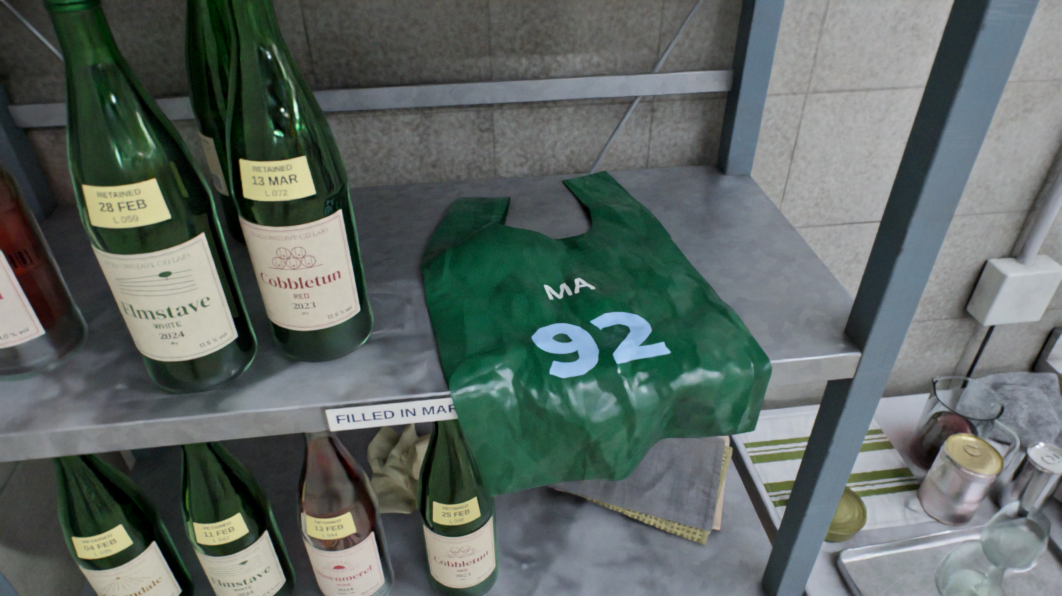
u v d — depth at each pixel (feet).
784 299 2.222
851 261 3.509
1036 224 3.440
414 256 2.424
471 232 2.533
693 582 2.873
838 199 3.277
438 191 2.803
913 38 2.860
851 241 3.434
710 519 3.064
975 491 3.120
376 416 1.891
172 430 1.835
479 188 2.823
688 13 2.678
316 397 1.875
